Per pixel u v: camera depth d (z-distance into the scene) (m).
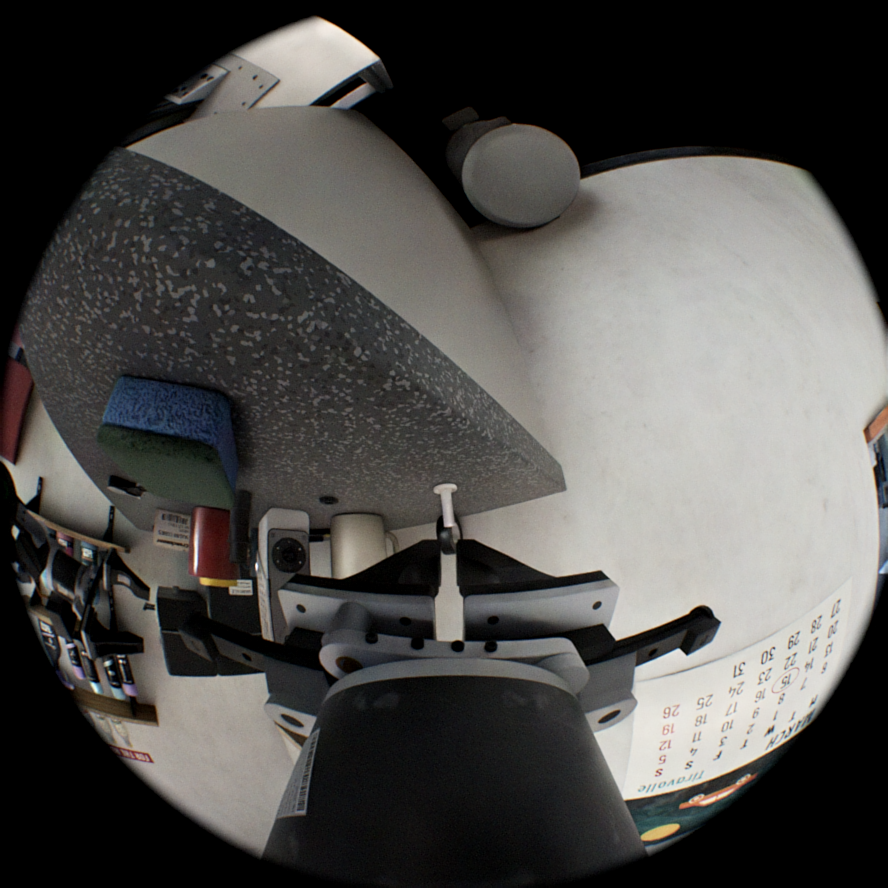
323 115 0.133
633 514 0.309
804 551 0.128
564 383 0.413
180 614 0.390
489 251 0.604
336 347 0.084
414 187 0.308
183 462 0.074
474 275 0.379
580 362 0.405
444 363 0.144
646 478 0.310
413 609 0.060
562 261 0.471
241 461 0.154
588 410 0.381
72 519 0.261
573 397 0.399
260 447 0.140
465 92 0.288
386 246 0.154
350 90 0.233
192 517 0.245
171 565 0.624
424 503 0.320
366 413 0.125
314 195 0.100
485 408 0.176
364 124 0.252
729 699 0.120
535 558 0.368
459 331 0.216
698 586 0.228
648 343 0.343
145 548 0.547
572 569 0.335
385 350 0.101
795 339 0.170
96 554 0.307
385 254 0.149
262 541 0.280
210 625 0.054
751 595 0.172
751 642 0.143
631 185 0.399
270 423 0.119
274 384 0.094
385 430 0.143
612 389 0.366
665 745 0.142
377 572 0.094
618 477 0.333
